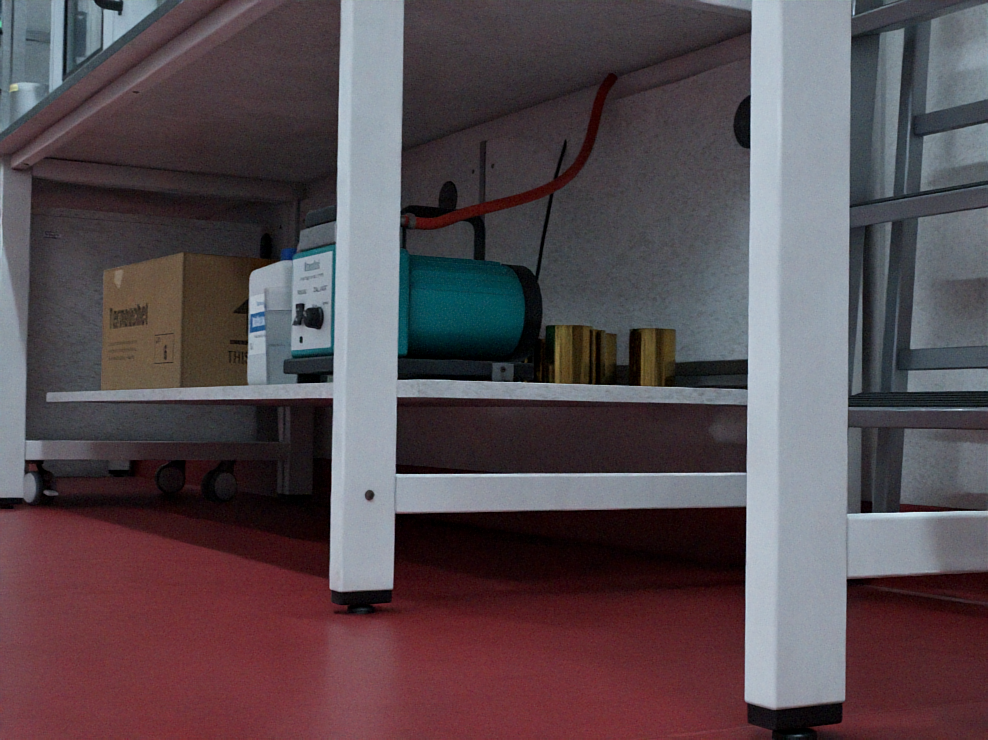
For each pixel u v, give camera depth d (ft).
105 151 9.809
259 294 7.723
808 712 3.016
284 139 9.282
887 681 3.756
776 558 2.979
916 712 3.355
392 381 4.960
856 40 5.562
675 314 6.859
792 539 2.999
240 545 7.400
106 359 9.443
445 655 4.056
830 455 3.054
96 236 10.535
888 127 6.040
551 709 3.321
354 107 4.911
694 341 6.726
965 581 5.601
